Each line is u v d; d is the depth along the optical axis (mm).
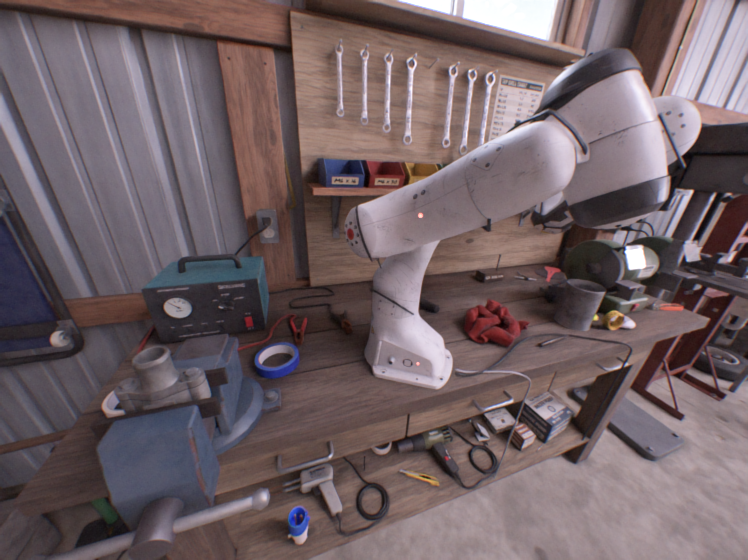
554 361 663
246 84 709
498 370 626
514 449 1150
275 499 942
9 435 905
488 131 975
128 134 699
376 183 734
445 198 378
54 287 695
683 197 1637
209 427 385
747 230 1365
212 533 652
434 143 927
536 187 305
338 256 981
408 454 1113
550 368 664
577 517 1085
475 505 1115
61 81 620
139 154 723
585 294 757
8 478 964
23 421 900
